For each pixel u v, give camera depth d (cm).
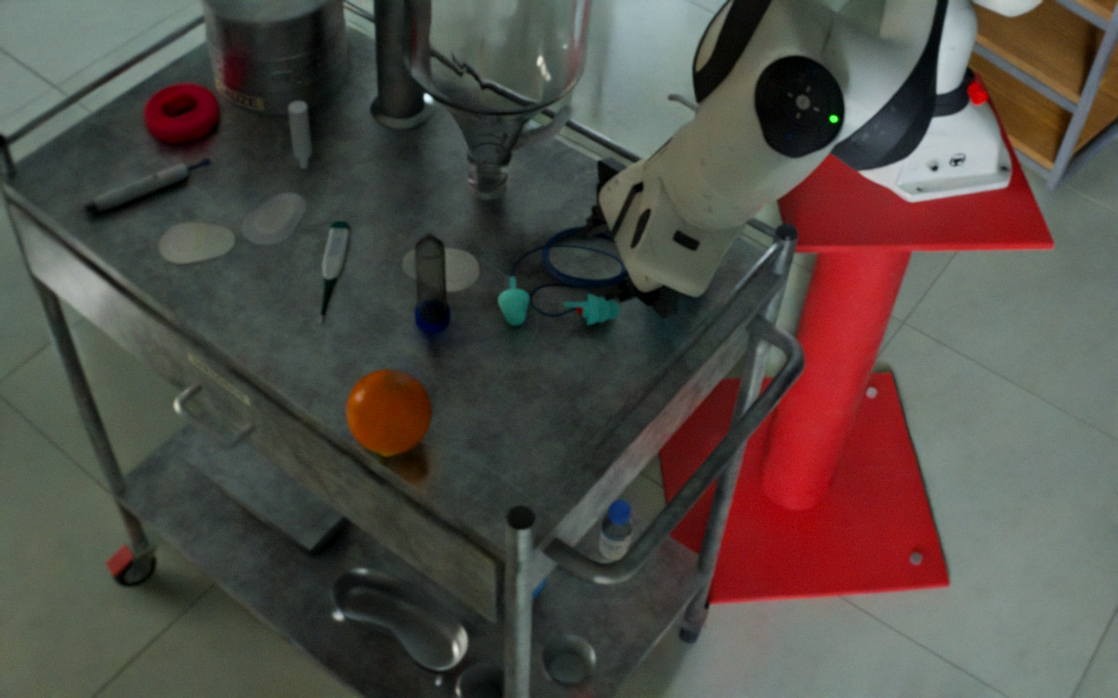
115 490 178.0
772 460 212.4
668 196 98.7
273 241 132.9
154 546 191.0
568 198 141.9
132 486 180.3
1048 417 238.3
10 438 210.4
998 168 166.5
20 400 216.1
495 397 122.3
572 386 124.1
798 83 89.0
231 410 128.5
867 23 319.9
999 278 262.5
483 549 113.5
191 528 176.8
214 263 130.0
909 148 99.3
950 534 218.3
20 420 213.2
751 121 88.3
